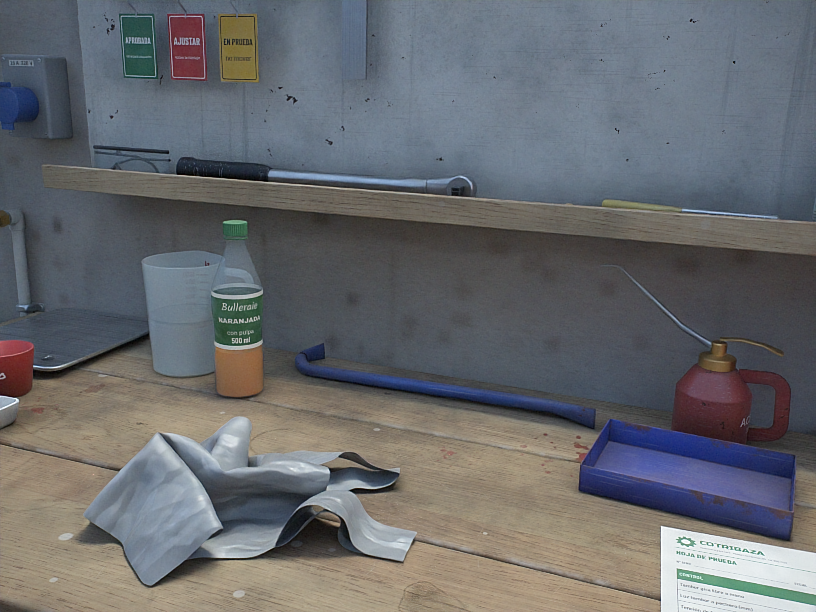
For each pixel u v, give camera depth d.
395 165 1.133
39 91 1.308
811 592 0.693
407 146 1.120
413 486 0.853
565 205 0.958
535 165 1.060
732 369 0.955
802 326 1.014
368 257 1.215
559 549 0.744
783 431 0.955
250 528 0.755
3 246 1.485
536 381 1.161
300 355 1.201
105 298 1.425
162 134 1.266
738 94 0.954
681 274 1.052
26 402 1.050
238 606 0.652
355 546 0.724
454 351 1.198
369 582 0.687
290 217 1.249
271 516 0.781
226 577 0.690
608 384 1.122
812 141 0.937
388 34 1.094
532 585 0.689
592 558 0.732
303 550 0.732
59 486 0.837
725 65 0.952
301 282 1.269
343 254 1.230
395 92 1.108
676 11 0.958
